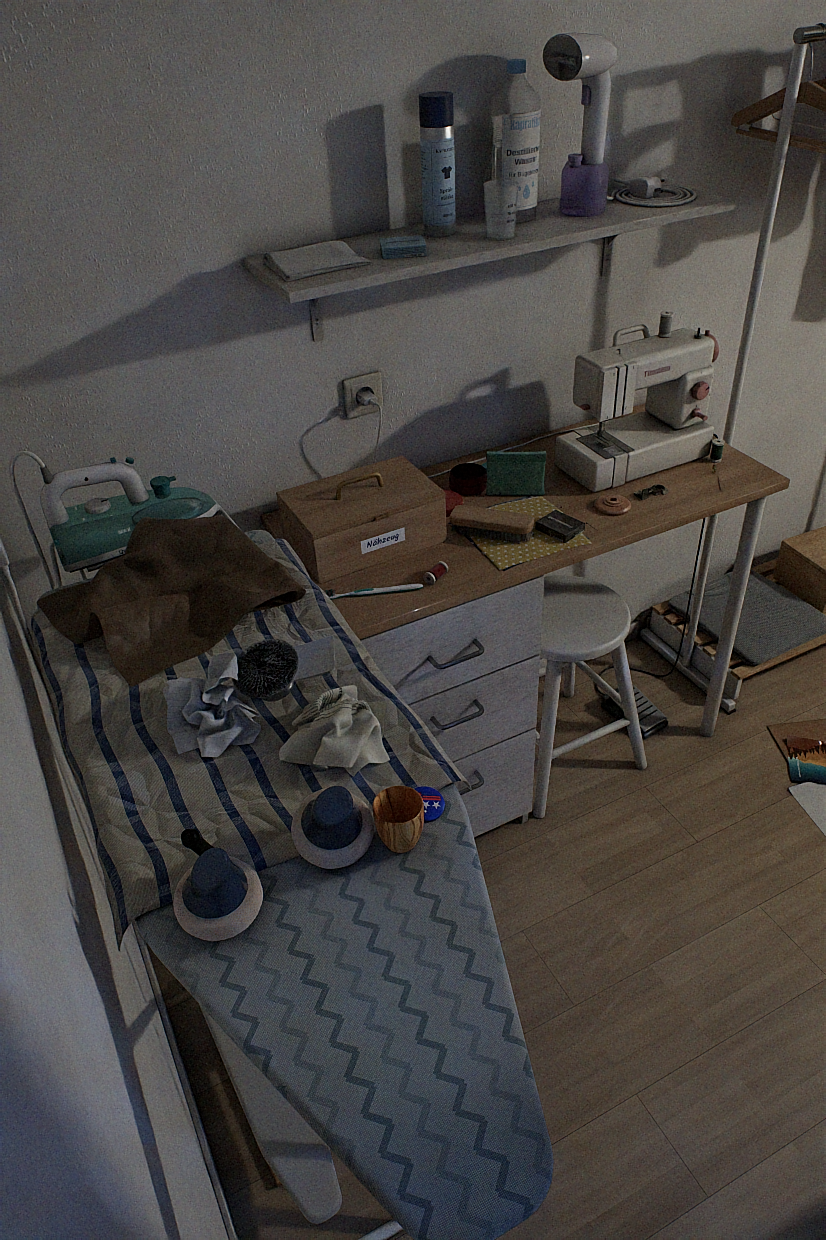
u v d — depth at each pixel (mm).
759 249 1824
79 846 1270
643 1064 1692
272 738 1123
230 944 902
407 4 1465
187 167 1446
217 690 1130
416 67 1524
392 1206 716
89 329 1510
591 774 2257
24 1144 401
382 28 1468
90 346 1526
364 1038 821
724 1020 1751
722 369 2244
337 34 1442
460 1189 721
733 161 1923
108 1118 664
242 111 1439
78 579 1748
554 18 1586
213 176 1471
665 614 2667
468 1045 811
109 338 1533
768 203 1769
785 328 2268
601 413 1771
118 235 1453
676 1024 1749
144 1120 883
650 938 1895
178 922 924
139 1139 795
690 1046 1715
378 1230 1481
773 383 2358
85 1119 570
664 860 2047
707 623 2475
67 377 1536
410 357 1820
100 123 1359
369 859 975
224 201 1499
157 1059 1307
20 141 1326
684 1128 1602
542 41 1599
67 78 1311
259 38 1395
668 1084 1662
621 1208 1508
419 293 1753
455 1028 824
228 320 1610
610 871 2030
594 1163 1564
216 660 1177
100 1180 548
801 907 1937
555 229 1608
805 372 2392
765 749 2296
